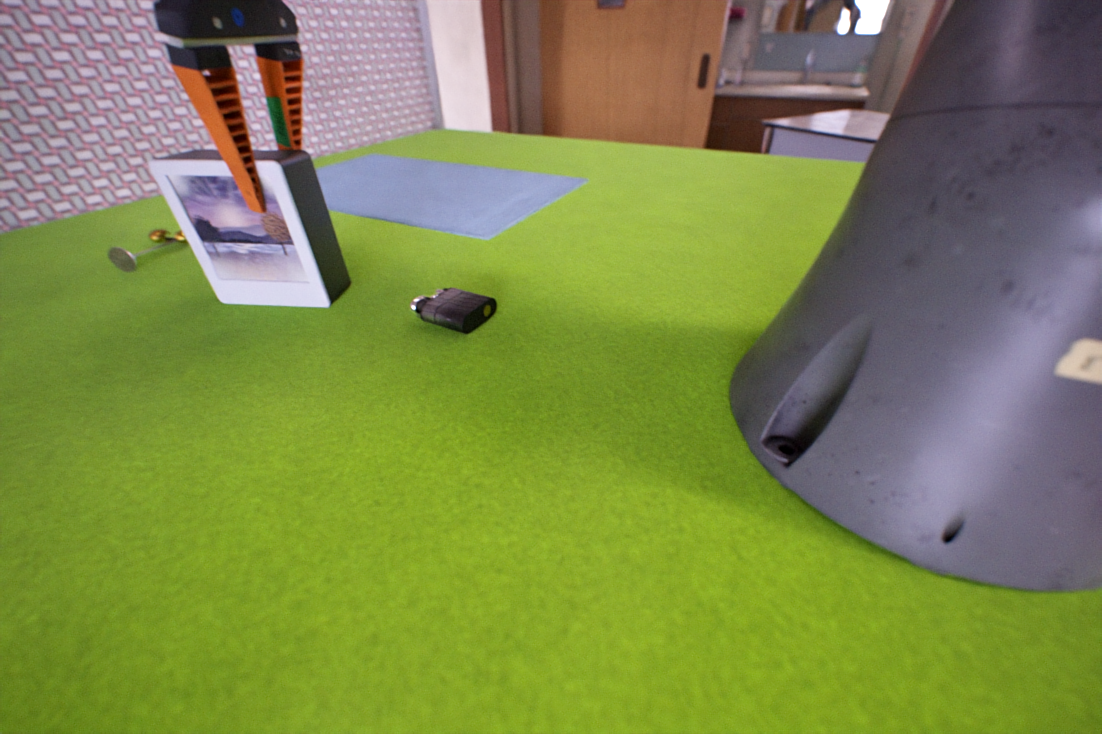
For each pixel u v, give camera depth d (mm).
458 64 2446
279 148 425
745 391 318
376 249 595
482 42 2324
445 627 214
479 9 2243
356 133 1132
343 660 203
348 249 596
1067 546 211
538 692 192
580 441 311
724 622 214
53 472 293
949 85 202
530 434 317
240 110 354
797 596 224
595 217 690
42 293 502
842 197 759
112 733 183
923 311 209
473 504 270
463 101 2551
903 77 2973
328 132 1066
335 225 673
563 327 432
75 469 295
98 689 195
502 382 364
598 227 654
